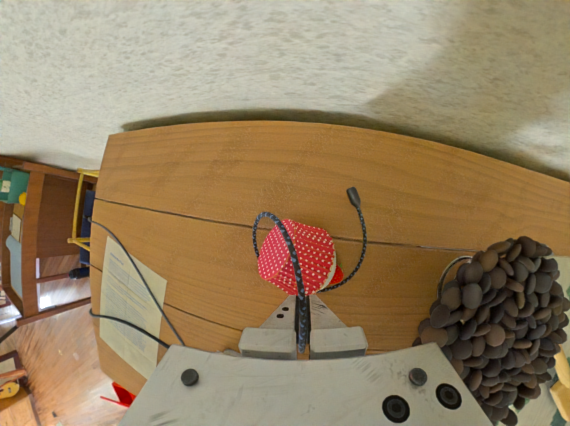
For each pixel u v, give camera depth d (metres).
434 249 0.179
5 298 1.481
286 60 0.134
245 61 0.136
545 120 0.099
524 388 0.065
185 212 0.215
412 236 0.183
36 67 0.090
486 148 0.188
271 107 0.214
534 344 0.066
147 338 0.210
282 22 0.095
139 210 0.226
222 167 0.213
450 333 0.082
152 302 0.212
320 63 0.133
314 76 0.151
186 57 0.126
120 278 0.223
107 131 0.280
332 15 0.086
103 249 0.233
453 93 0.124
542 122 0.103
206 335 0.200
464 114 0.144
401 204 0.187
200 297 0.204
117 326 0.219
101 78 0.132
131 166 0.235
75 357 1.199
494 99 0.108
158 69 0.136
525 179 0.164
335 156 0.199
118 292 0.222
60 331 1.260
